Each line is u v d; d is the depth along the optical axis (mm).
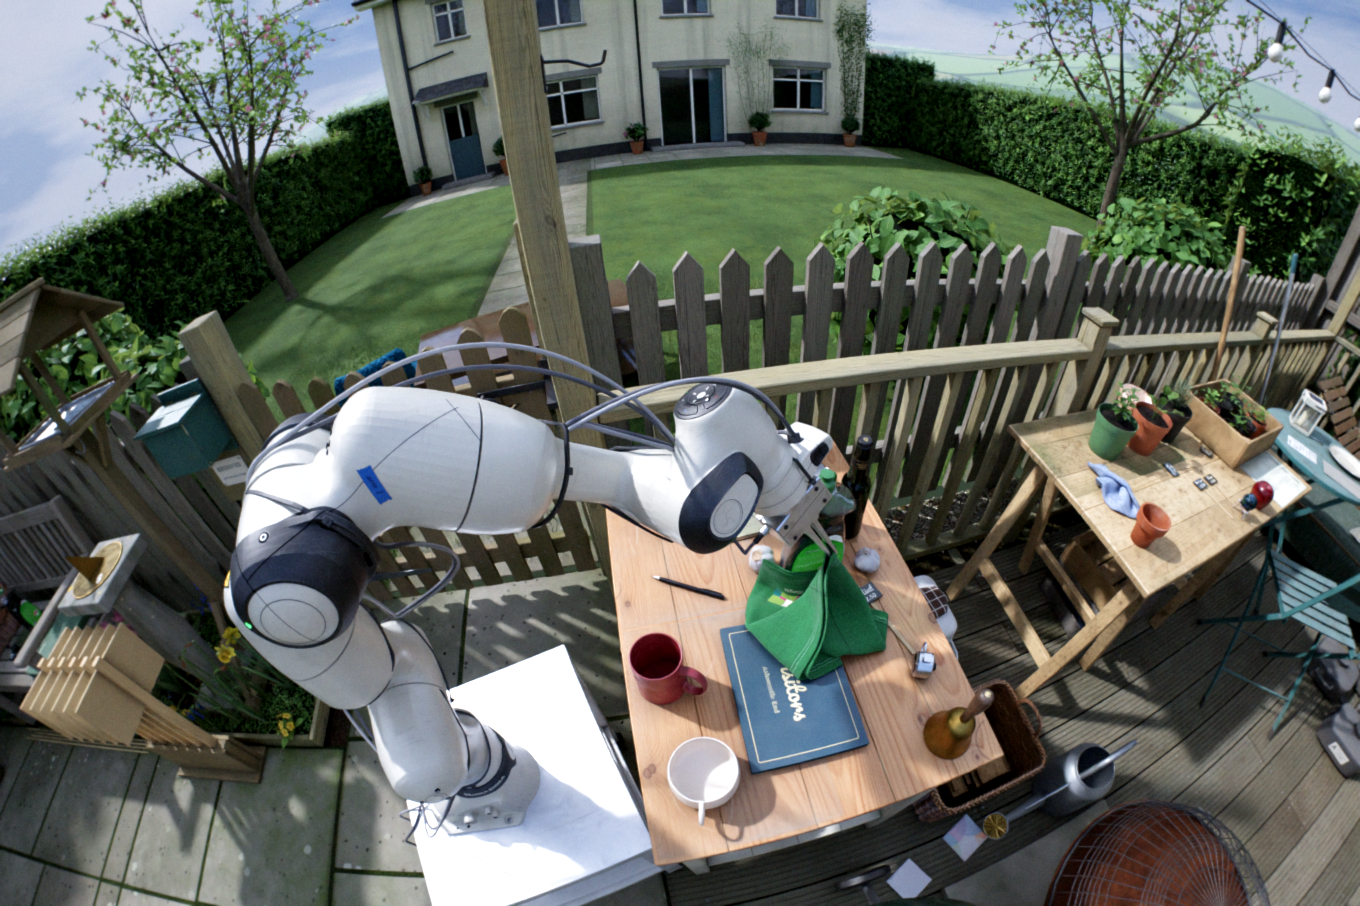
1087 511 985
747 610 857
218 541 1378
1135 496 1005
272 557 245
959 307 1417
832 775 647
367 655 407
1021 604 1606
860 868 1059
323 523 271
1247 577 1491
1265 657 1202
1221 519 913
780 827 595
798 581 847
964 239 2203
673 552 980
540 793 734
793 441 585
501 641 1613
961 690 723
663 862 564
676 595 906
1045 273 1381
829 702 723
